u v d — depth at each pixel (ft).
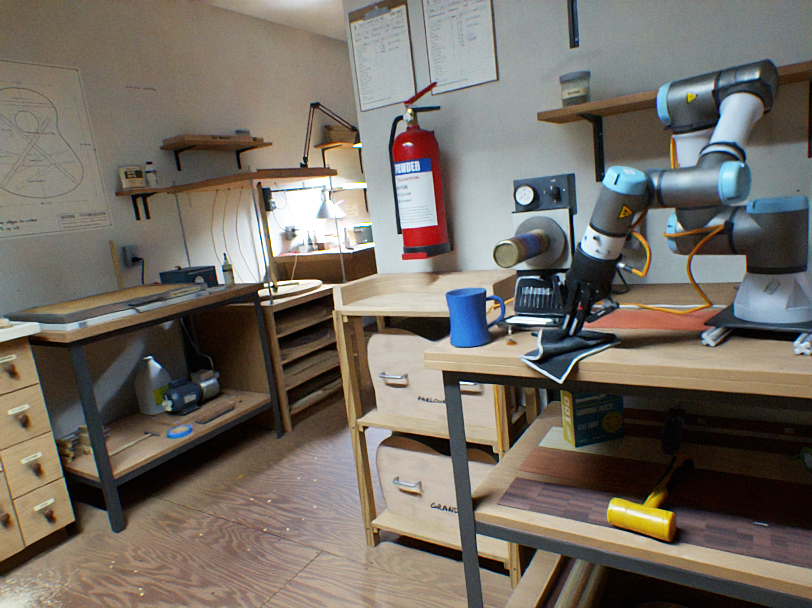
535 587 4.827
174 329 10.604
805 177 4.266
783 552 3.107
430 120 5.828
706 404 5.012
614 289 4.932
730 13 4.285
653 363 2.951
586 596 4.602
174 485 8.549
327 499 7.593
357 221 15.382
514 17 5.144
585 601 4.549
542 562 5.132
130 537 7.247
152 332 10.222
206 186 9.794
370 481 6.328
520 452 4.649
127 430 8.910
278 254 12.876
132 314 7.604
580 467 4.279
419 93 5.432
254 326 9.950
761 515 3.459
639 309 4.122
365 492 6.281
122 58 9.728
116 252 9.648
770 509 3.496
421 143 5.404
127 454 7.951
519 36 5.158
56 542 7.291
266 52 12.546
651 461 4.246
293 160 13.278
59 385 8.872
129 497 8.340
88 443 8.247
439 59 5.593
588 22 4.825
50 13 8.743
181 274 9.249
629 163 4.903
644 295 4.556
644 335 3.465
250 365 10.251
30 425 6.820
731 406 4.905
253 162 12.236
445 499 6.006
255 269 12.294
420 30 5.662
